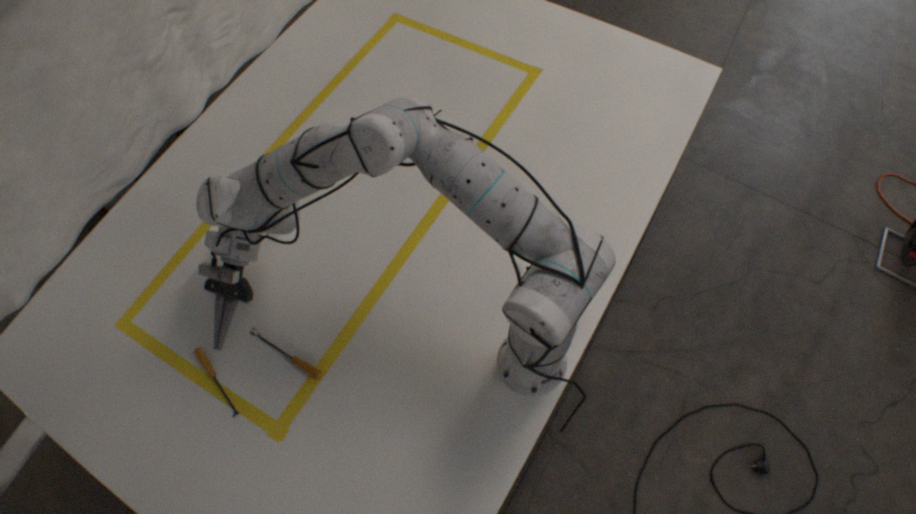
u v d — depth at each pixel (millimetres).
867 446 2008
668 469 2015
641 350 2223
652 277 2362
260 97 1753
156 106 1596
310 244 1507
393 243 1500
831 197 2512
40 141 1321
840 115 2732
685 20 3060
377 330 1392
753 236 2433
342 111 1712
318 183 1033
